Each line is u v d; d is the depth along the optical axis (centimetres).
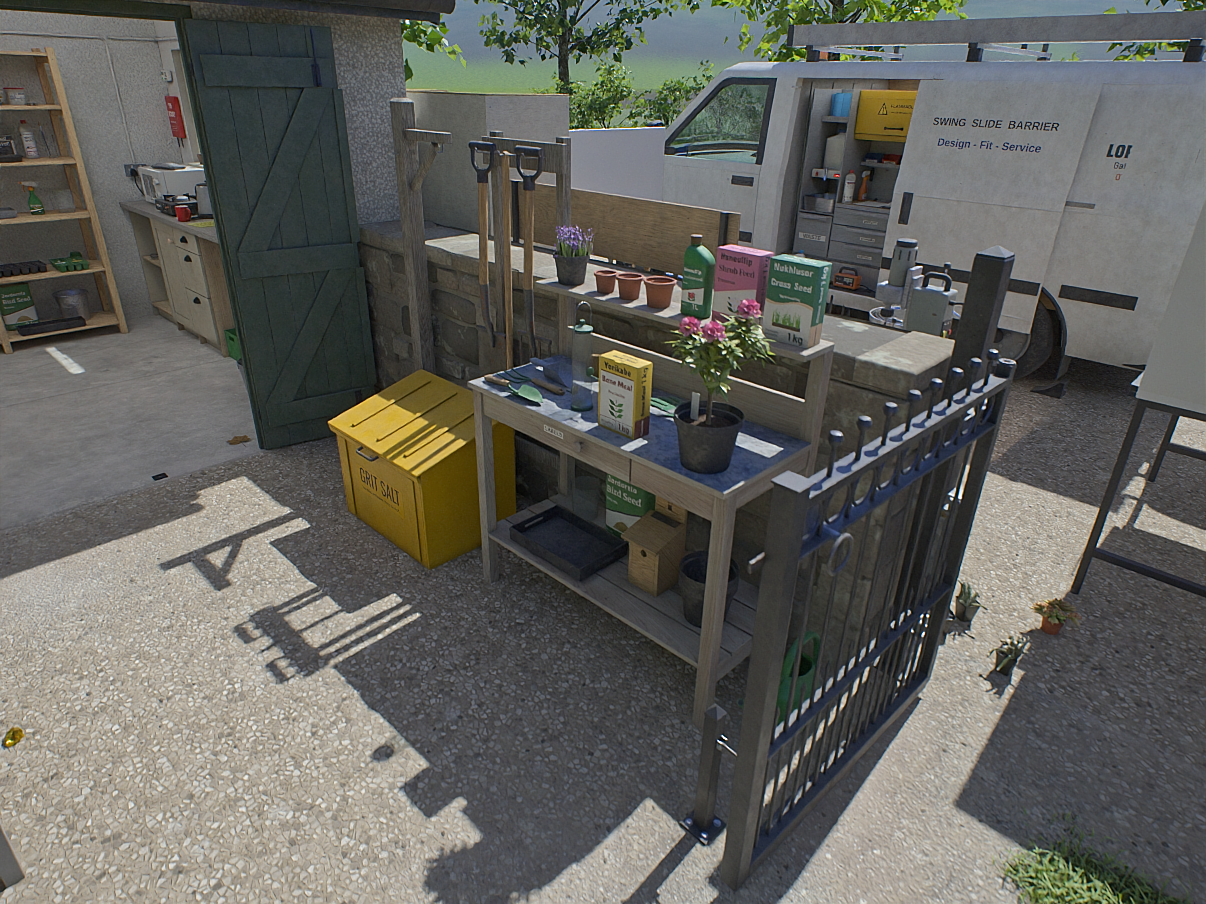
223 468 380.0
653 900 183.4
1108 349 460.4
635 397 214.9
